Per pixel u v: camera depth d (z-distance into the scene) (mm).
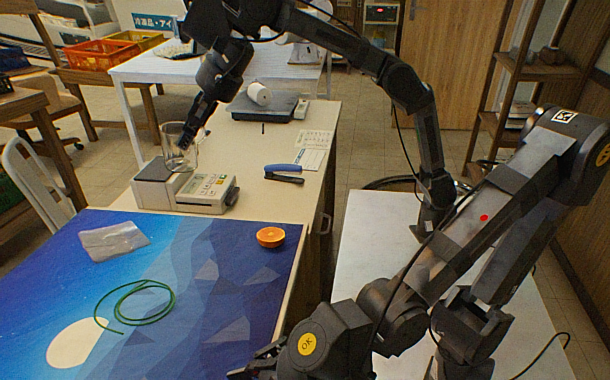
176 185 1225
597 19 2298
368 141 3860
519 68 2282
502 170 444
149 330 807
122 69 2534
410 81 749
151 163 1273
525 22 3543
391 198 1177
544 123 448
